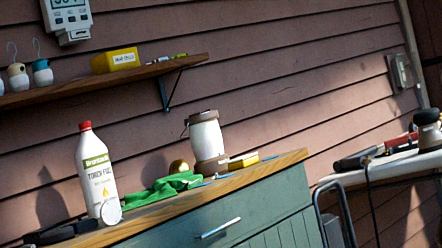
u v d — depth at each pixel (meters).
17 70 2.009
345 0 3.634
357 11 3.721
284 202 2.310
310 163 3.191
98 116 2.352
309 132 3.224
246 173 2.177
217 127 2.464
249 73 2.967
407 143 3.306
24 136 2.131
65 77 2.281
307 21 3.356
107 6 2.453
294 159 2.362
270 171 2.260
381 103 3.749
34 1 2.238
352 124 3.493
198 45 2.772
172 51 2.661
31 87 2.179
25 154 2.133
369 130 3.618
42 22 2.257
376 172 2.844
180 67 2.493
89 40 2.375
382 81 3.791
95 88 2.286
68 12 2.267
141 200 2.207
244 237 2.145
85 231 1.884
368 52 3.711
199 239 2.004
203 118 2.428
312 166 3.195
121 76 2.225
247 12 3.024
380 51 3.837
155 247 1.881
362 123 3.561
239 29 2.978
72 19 2.267
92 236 1.729
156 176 2.497
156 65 2.343
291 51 3.222
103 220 1.833
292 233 2.315
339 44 3.529
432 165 2.697
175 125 2.609
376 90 3.720
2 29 2.142
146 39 2.562
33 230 2.097
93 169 2.117
